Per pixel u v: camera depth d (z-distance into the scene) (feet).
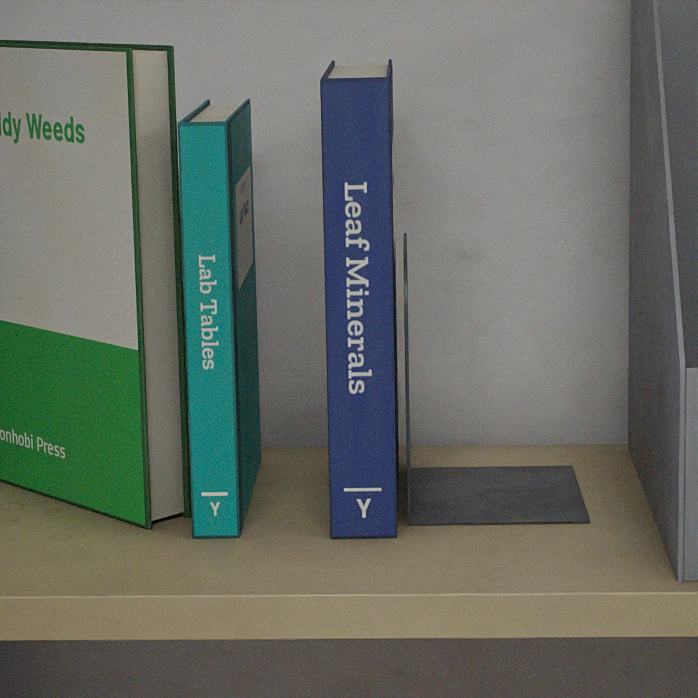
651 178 3.376
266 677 4.080
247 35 3.832
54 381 3.545
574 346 3.919
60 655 4.091
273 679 4.080
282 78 3.845
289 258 3.911
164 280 3.372
